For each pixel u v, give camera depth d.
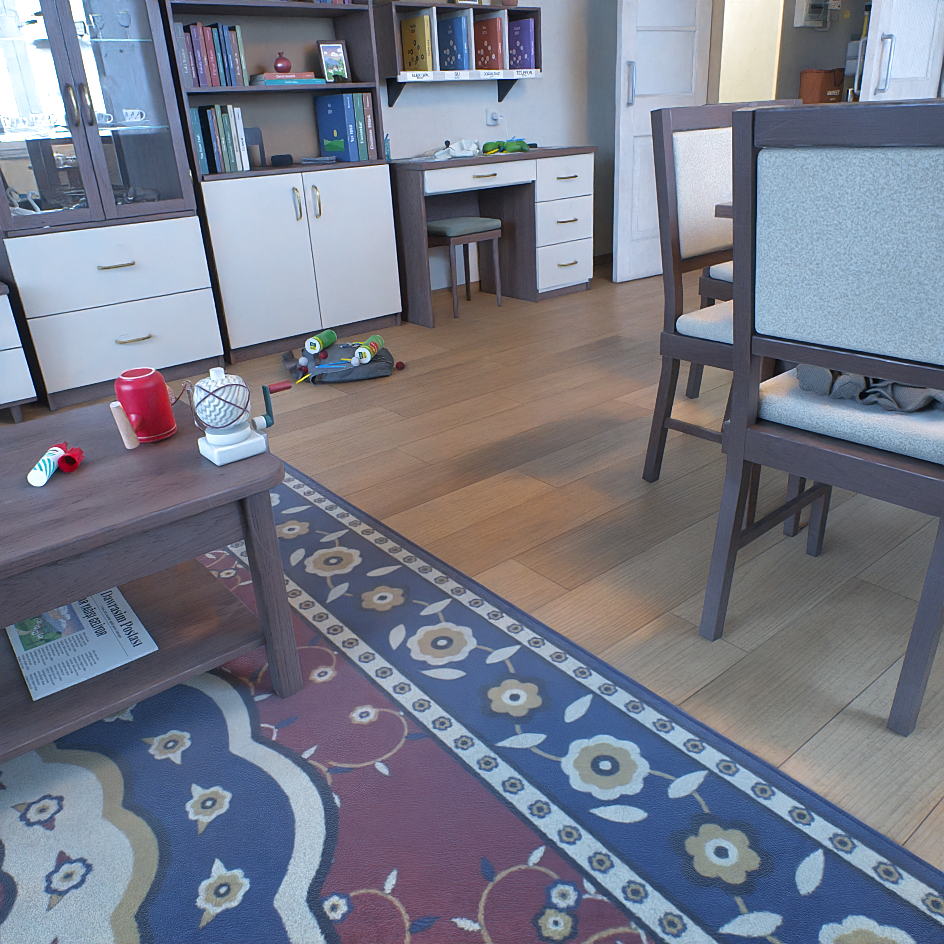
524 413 2.759
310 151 3.766
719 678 1.446
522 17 4.196
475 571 1.826
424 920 1.038
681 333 1.958
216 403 1.270
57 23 2.692
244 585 1.816
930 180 1.019
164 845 1.167
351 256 3.701
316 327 3.691
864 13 5.867
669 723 1.344
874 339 1.164
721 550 1.488
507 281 4.455
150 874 1.123
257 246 3.404
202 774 1.292
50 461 1.298
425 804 1.213
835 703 1.371
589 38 4.665
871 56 3.262
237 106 3.498
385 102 3.964
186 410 1.573
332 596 1.755
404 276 3.967
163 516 1.170
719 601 1.510
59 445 1.355
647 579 1.758
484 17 4.092
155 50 2.902
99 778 1.295
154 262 3.110
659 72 4.369
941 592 1.209
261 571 1.343
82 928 1.052
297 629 1.647
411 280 3.931
